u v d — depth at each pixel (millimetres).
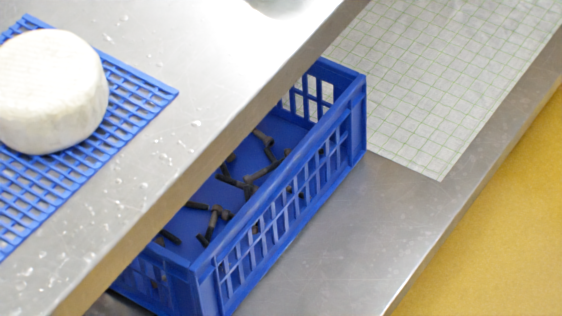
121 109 1023
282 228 1727
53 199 962
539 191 2067
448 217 1738
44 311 892
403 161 1811
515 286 1943
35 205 954
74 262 920
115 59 1058
